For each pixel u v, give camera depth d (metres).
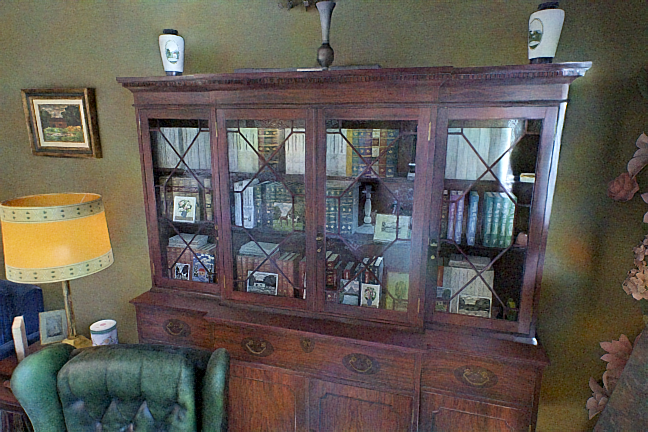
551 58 1.523
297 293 2.081
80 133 2.386
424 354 1.711
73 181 2.503
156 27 2.133
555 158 1.525
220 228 1.933
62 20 2.279
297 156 1.809
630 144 1.669
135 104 1.966
